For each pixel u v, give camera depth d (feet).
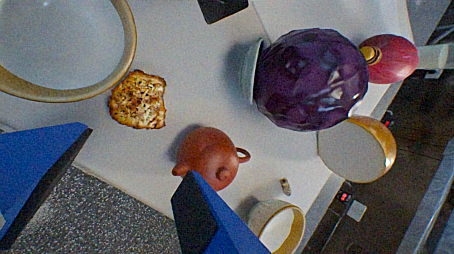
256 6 0.955
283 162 1.262
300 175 1.376
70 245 0.770
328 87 0.627
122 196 0.833
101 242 0.825
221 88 0.944
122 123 0.701
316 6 1.153
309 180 1.440
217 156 0.726
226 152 0.748
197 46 0.849
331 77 0.622
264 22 0.995
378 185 4.078
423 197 3.532
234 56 0.946
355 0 1.321
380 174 1.078
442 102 4.270
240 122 1.037
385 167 1.047
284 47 0.719
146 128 0.753
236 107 1.007
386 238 3.507
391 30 1.622
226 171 0.714
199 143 0.758
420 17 1.893
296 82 0.657
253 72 0.736
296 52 0.673
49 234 0.729
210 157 0.718
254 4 0.948
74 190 0.743
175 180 0.914
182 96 0.857
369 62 1.165
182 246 0.190
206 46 0.869
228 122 1.000
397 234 3.449
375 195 4.005
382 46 1.147
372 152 1.086
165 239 0.971
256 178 1.170
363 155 1.134
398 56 1.122
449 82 4.428
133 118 0.708
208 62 0.888
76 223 0.766
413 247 3.211
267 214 0.995
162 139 0.848
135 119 0.711
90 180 0.763
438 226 4.053
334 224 4.149
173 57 0.808
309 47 0.658
